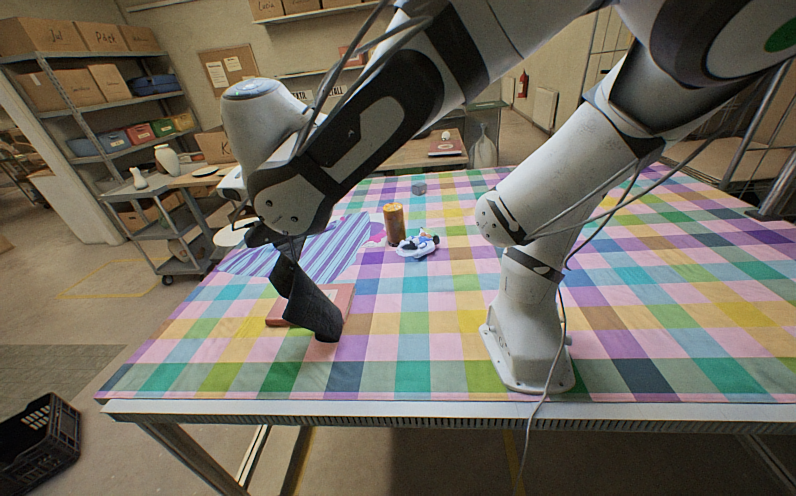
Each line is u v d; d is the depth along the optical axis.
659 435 1.256
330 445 1.374
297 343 0.740
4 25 2.411
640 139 0.319
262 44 3.645
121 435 1.530
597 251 0.906
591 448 1.245
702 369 0.570
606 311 0.712
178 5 3.502
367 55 3.609
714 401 0.521
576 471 1.186
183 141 4.403
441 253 0.993
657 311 0.695
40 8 2.842
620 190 1.220
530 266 0.536
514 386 0.575
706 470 1.142
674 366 0.581
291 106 0.359
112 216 3.390
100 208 3.262
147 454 1.436
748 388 0.532
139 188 2.217
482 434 1.338
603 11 3.392
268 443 1.413
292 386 0.642
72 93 2.728
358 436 1.392
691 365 0.579
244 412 0.608
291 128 0.370
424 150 2.055
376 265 0.979
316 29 3.510
